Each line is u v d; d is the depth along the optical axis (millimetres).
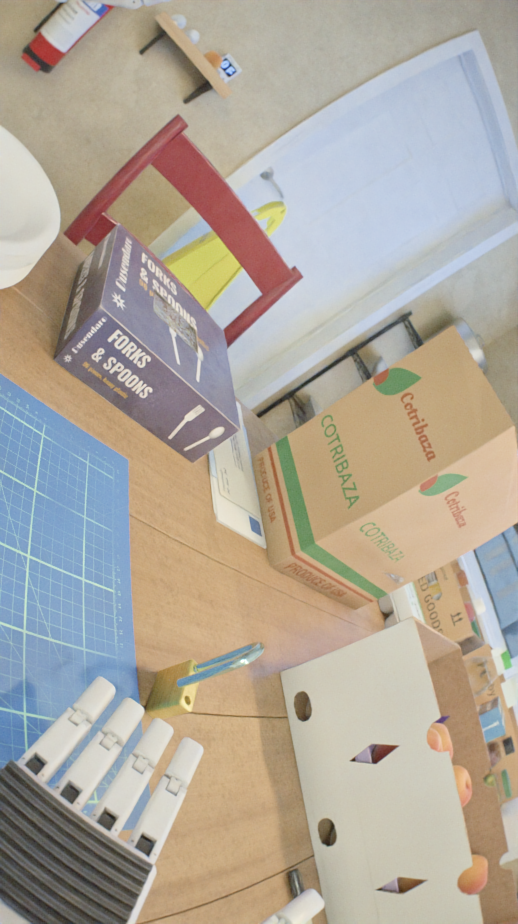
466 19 1026
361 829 344
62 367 386
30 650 235
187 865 240
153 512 420
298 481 607
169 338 440
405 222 1914
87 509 339
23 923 72
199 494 509
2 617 228
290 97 1309
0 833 99
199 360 483
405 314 2138
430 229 1952
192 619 398
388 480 525
